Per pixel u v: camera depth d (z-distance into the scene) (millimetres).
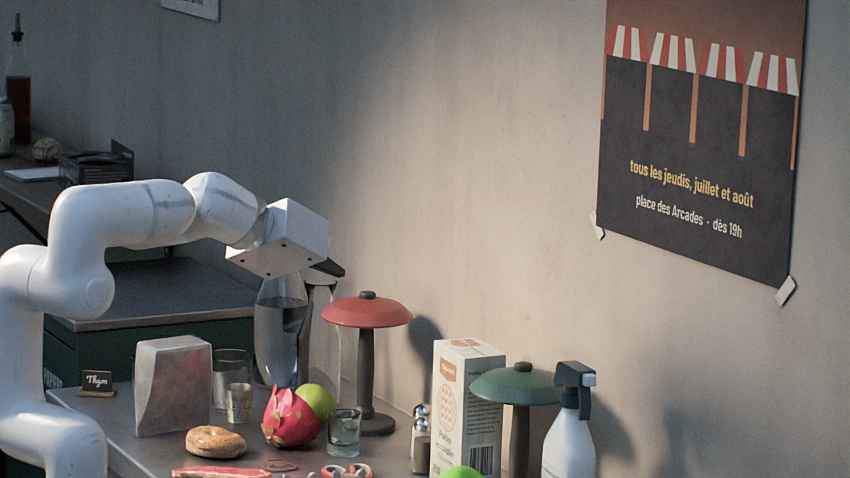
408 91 3347
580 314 2939
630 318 2828
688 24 2661
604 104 2841
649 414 2804
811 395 2497
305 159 3707
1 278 2584
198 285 3914
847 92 2401
